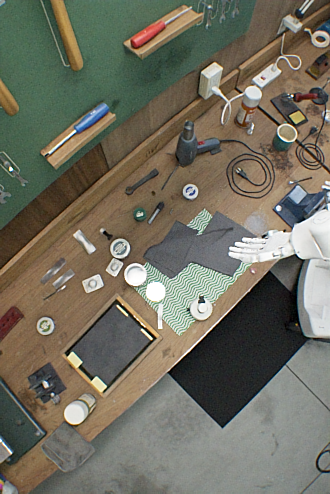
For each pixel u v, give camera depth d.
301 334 2.053
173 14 0.750
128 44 0.728
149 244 1.282
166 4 0.715
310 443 1.902
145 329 1.211
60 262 1.265
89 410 1.035
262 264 1.263
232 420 1.947
